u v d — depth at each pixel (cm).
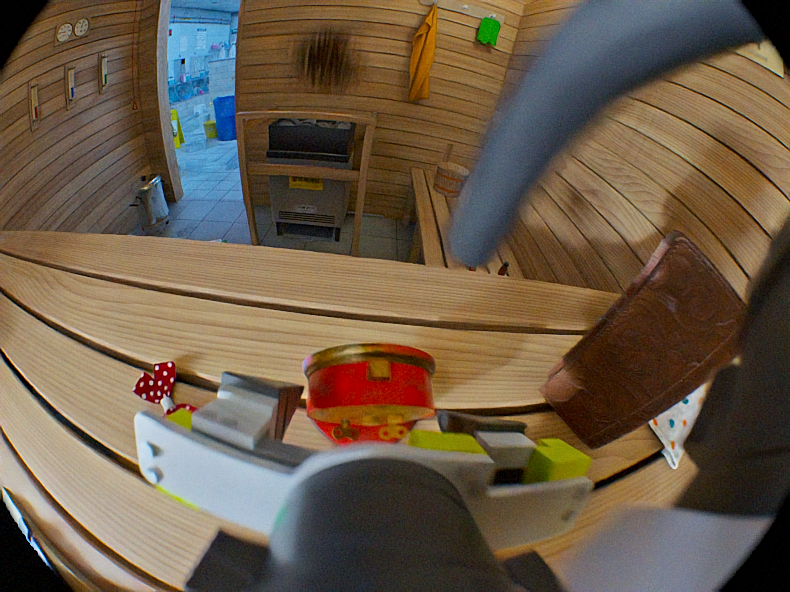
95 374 14.6
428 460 6.3
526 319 30.1
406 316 27.9
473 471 6.2
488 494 6.5
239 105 139.8
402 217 209.3
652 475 15.8
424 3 99.7
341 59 126.2
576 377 19.3
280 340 23.0
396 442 18.3
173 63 332.1
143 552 6.4
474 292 31.8
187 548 8.7
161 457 5.4
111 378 15.2
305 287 28.0
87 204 97.9
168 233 157.6
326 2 97.7
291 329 24.1
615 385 16.1
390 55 125.6
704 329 9.5
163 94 123.7
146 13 64.3
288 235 172.5
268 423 8.3
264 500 5.7
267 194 190.7
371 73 133.8
